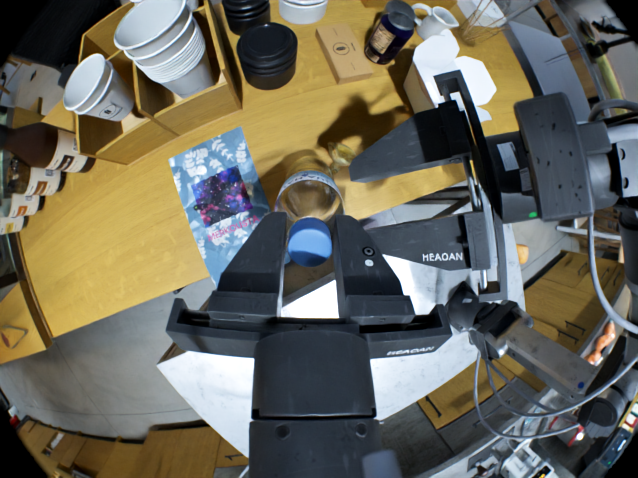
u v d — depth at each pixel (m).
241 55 0.298
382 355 0.131
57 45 0.342
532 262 1.632
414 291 0.477
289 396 0.082
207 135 0.386
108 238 0.375
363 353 0.105
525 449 0.701
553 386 0.209
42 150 0.189
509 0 0.537
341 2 0.382
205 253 0.408
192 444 1.102
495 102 0.459
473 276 0.496
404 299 0.128
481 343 0.360
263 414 0.081
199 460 0.961
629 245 0.081
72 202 0.348
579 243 1.767
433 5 0.390
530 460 0.611
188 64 0.231
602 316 0.799
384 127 0.429
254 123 0.396
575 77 1.313
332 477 0.059
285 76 0.363
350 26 0.394
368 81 0.414
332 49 0.369
